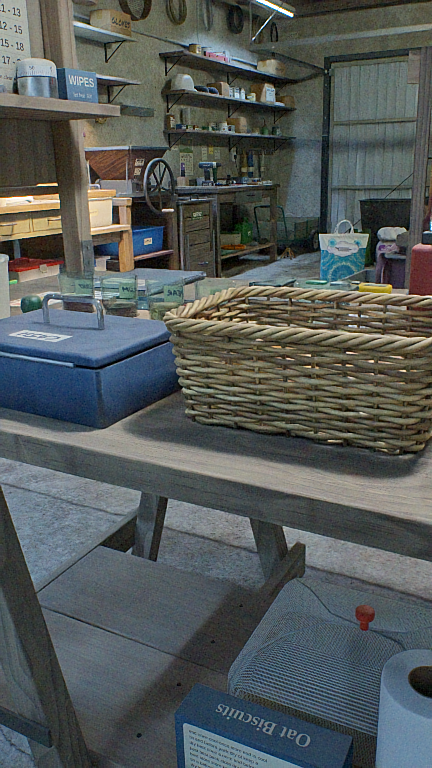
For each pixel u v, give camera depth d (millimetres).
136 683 950
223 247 6597
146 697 925
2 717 793
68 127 1236
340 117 7689
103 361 536
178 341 522
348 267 5016
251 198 6434
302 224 7479
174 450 506
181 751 777
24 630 752
